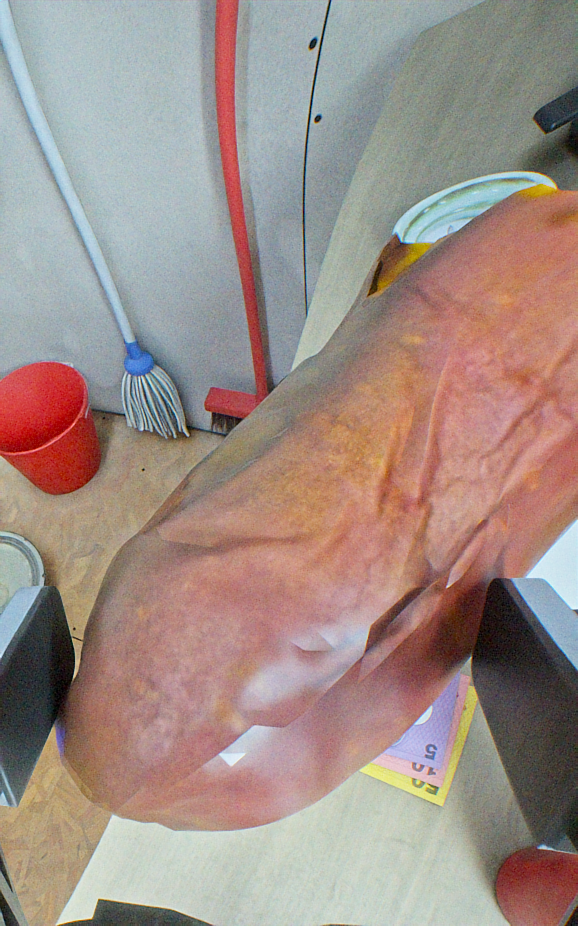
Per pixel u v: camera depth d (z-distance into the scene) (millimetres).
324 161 589
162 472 1417
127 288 1033
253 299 820
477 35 415
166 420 1303
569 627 57
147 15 539
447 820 264
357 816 291
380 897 269
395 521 71
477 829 255
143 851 344
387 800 285
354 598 72
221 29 483
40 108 652
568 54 372
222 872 318
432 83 420
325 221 661
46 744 1331
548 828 54
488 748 264
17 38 577
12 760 91
